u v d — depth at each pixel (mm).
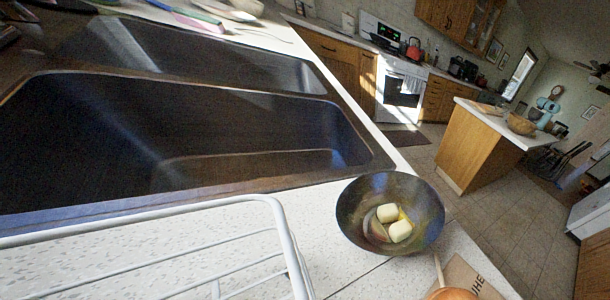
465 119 1496
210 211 203
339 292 196
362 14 1804
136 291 143
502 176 2646
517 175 2992
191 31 494
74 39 313
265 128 464
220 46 531
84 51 322
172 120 356
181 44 487
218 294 148
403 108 2387
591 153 5117
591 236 1856
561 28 3131
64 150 236
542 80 5563
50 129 231
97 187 254
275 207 127
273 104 443
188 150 398
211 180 388
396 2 1967
